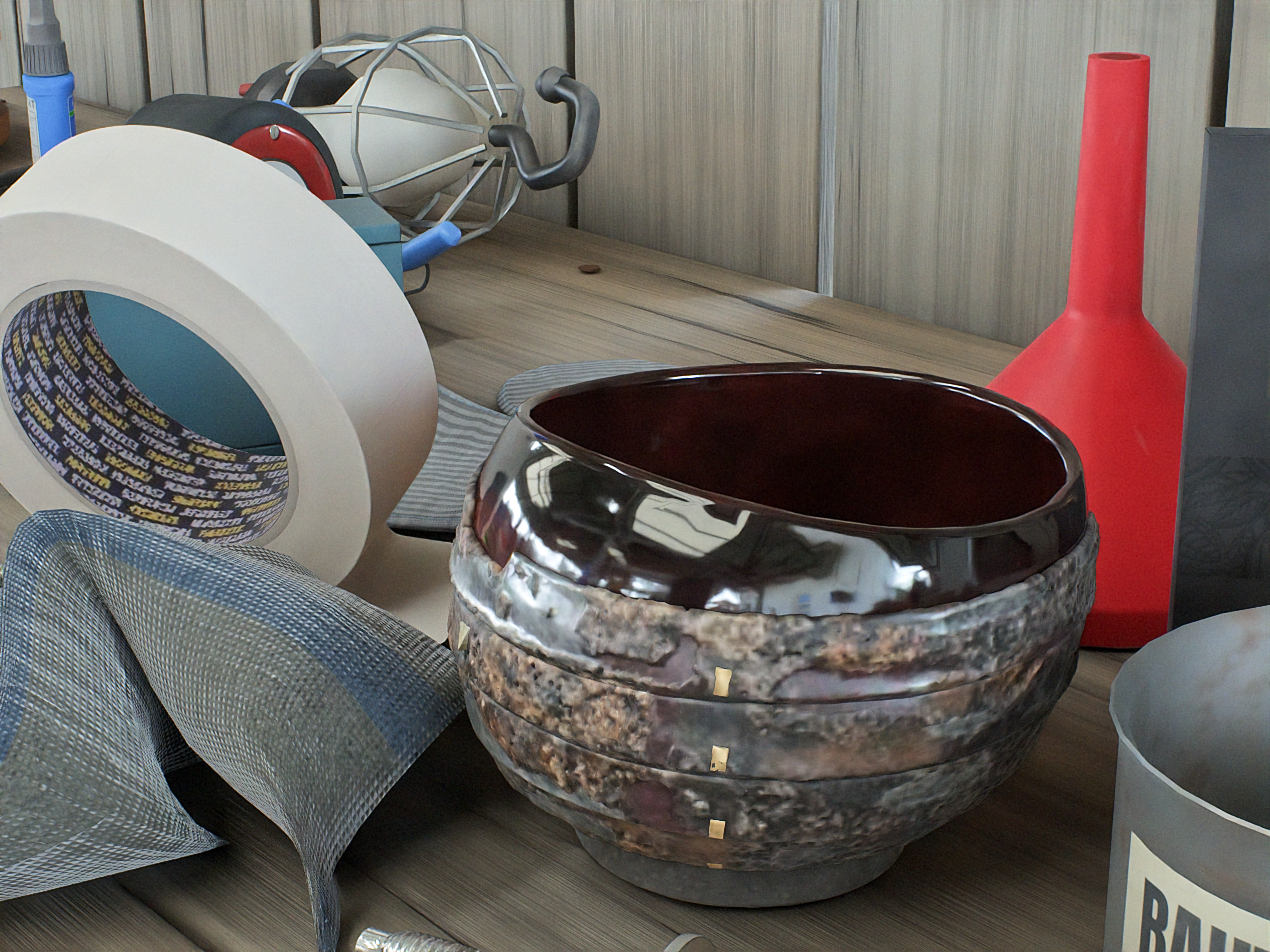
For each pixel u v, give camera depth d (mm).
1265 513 452
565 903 418
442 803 456
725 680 365
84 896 420
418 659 439
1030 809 451
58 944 404
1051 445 420
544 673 383
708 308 825
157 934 407
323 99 934
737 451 472
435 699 435
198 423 646
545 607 380
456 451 649
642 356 766
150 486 551
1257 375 442
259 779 408
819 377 463
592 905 417
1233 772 414
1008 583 376
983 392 444
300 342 476
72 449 544
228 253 475
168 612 427
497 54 878
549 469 388
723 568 365
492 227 886
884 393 460
